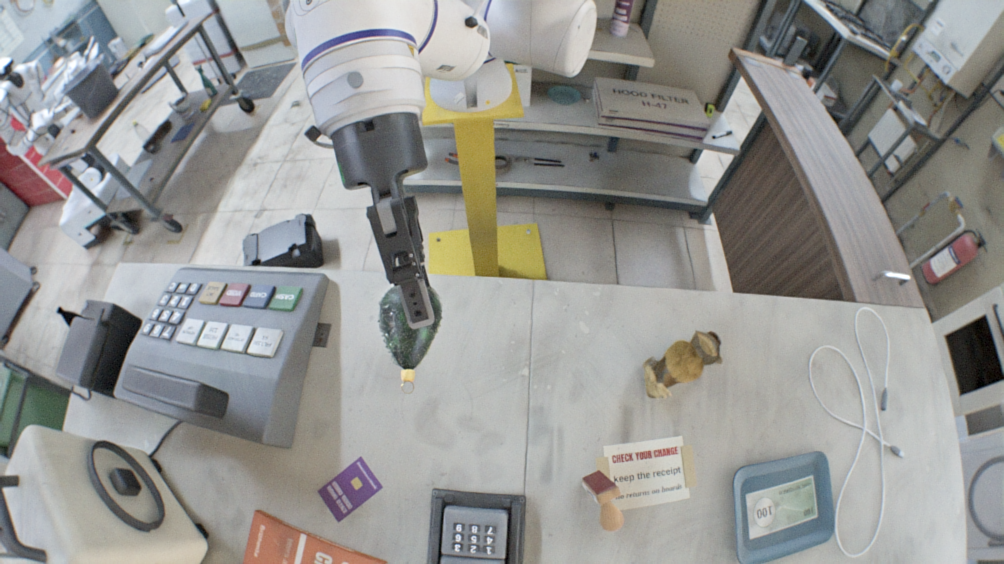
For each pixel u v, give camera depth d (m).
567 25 0.527
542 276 1.657
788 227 1.126
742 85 2.536
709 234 1.805
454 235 1.748
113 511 0.249
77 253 1.737
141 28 2.590
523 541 0.414
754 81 0.919
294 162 2.010
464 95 0.736
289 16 0.336
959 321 1.020
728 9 1.070
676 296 0.575
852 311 0.568
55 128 1.128
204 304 0.506
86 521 0.204
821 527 0.398
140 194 1.452
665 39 1.250
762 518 0.415
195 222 1.821
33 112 0.925
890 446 0.440
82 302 1.558
